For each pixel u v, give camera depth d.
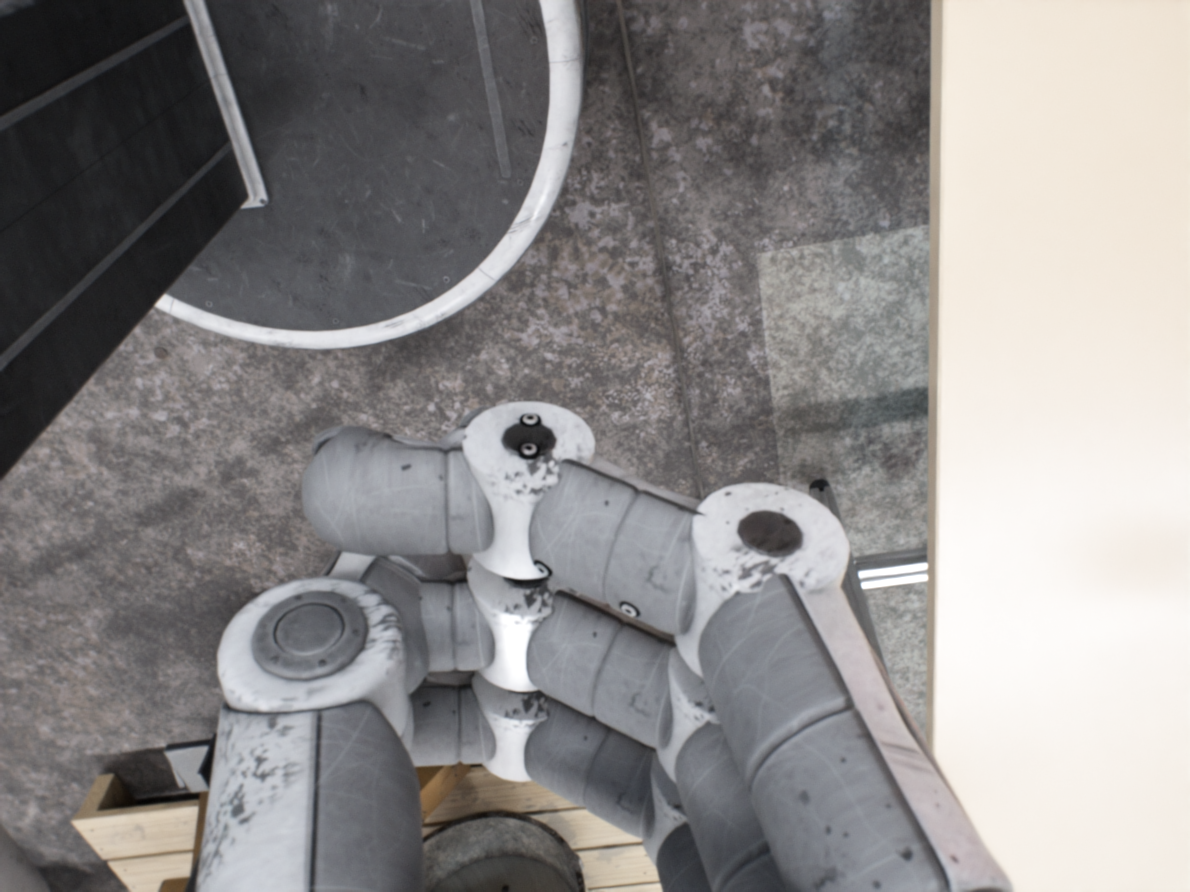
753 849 0.137
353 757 0.139
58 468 1.482
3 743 1.861
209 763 1.423
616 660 0.162
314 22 0.869
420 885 0.135
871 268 1.287
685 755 0.153
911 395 1.401
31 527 1.550
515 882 1.765
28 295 0.601
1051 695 0.663
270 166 0.945
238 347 1.359
